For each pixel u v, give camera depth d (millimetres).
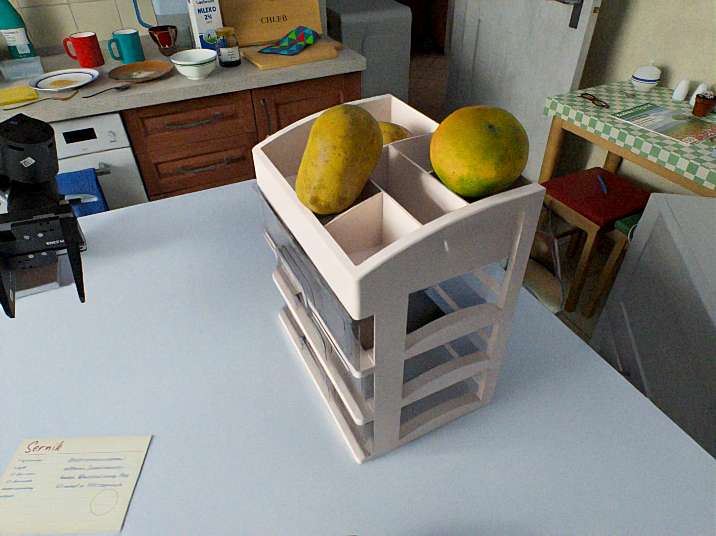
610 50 1987
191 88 1464
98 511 489
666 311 1047
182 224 900
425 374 498
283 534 469
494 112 389
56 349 664
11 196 627
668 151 1408
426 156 518
